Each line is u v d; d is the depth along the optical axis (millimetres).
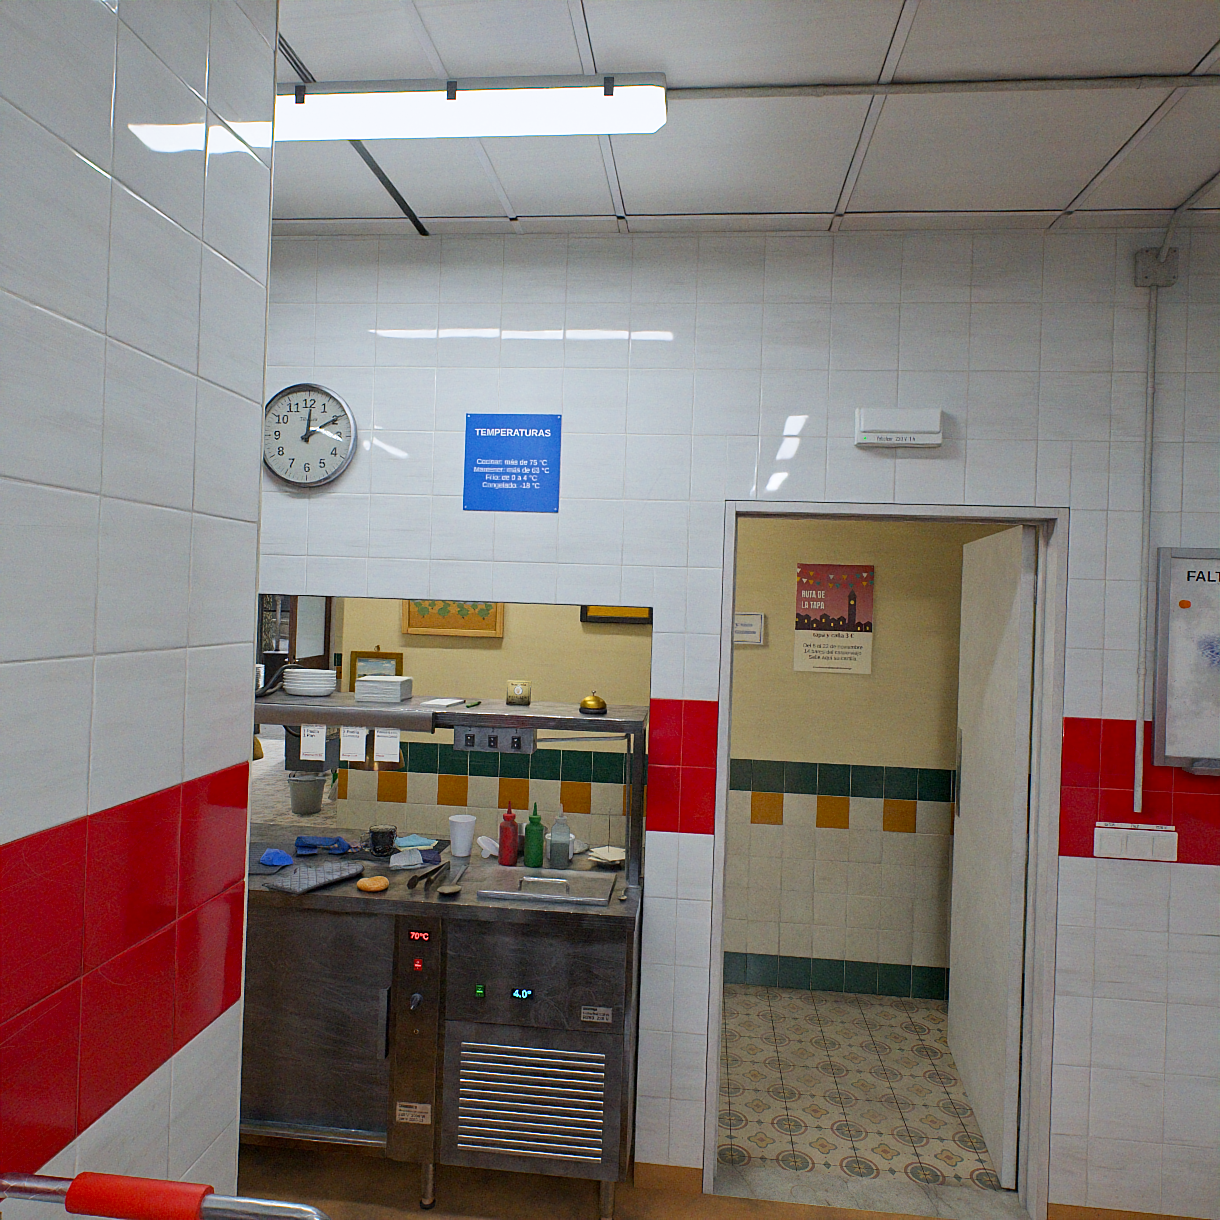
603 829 4204
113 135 1112
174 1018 1306
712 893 2676
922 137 2105
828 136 2112
